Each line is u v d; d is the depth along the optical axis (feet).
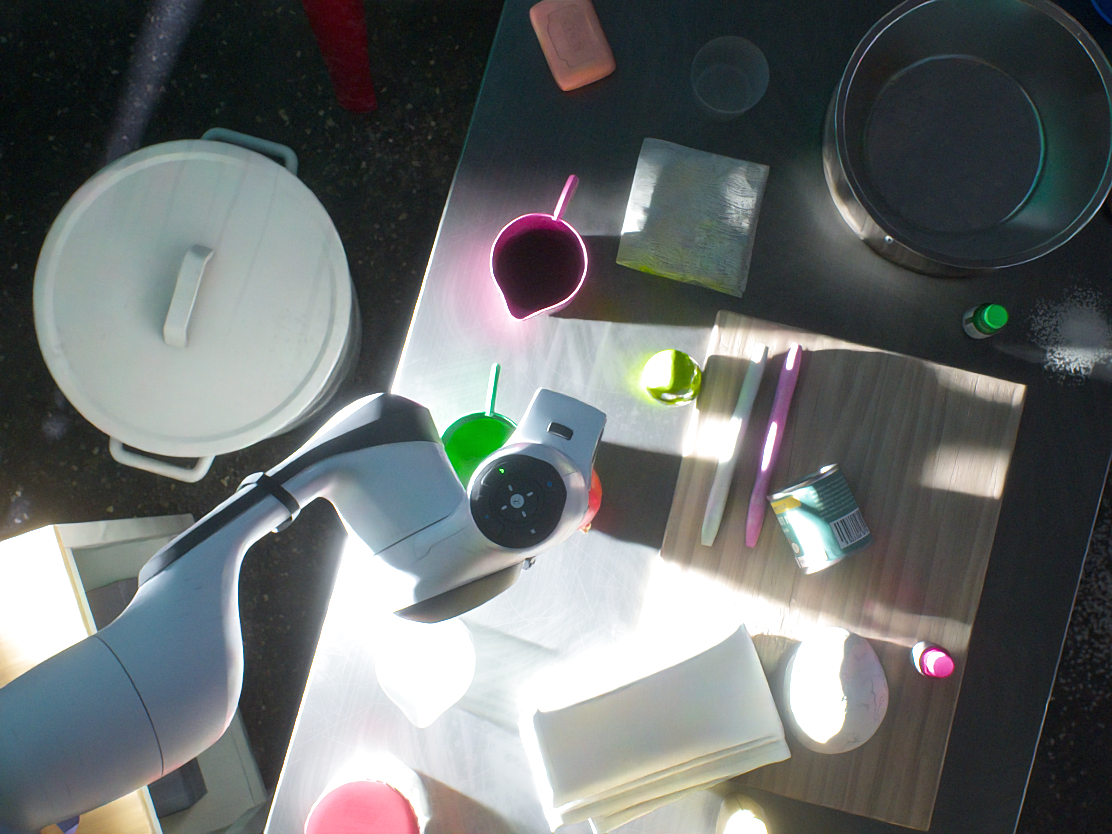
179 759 3.557
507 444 4.265
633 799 4.801
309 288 6.330
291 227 6.348
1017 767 5.022
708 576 4.993
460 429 4.927
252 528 3.776
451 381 5.096
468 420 4.898
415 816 4.615
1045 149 5.138
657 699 4.819
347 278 6.335
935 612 4.989
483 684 5.032
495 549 3.805
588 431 4.284
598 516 5.069
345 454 3.920
